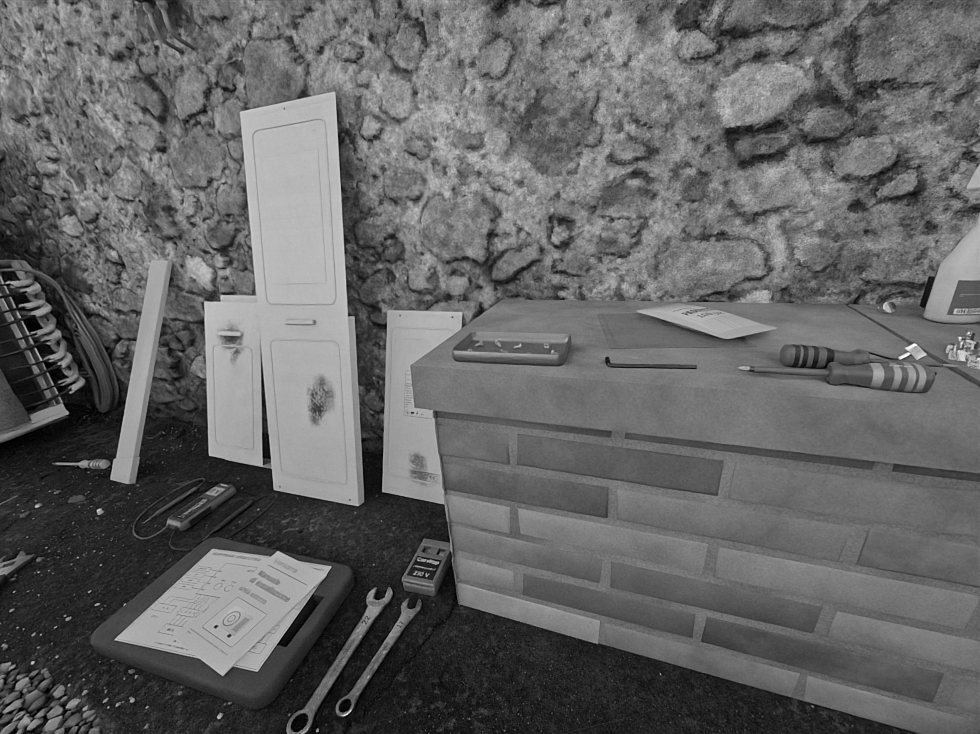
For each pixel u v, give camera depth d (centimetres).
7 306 138.4
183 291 133.8
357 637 73.9
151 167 120.1
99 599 86.2
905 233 70.1
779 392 45.1
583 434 57.3
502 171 87.9
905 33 61.5
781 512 52.1
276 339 108.2
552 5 75.0
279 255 104.0
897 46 62.1
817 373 45.7
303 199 99.1
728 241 78.7
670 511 56.9
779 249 76.8
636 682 65.2
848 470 47.6
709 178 76.2
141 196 125.6
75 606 85.0
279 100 97.8
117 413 166.8
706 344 59.3
